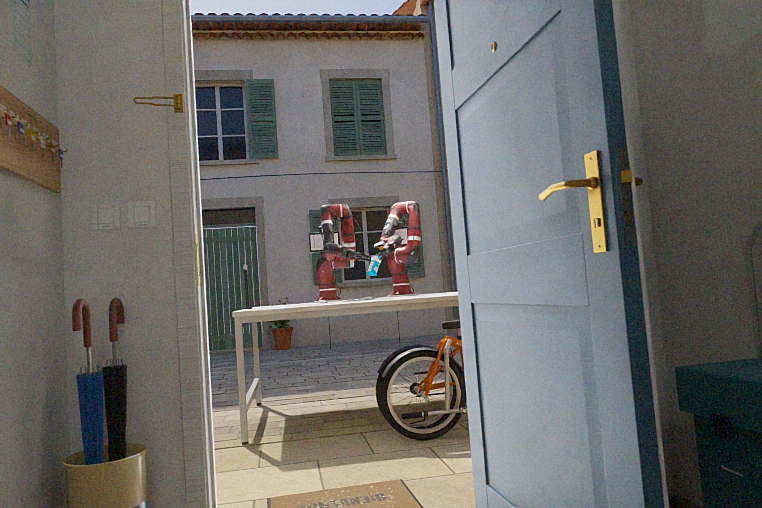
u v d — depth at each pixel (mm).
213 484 1803
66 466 1478
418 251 4552
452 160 1885
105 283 1750
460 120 1809
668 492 1990
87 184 1763
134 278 1764
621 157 1060
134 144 1795
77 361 1720
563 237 1232
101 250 1755
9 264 1387
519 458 1518
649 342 1042
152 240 1781
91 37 1799
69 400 1709
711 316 1799
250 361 7817
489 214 1618
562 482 1301
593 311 1136
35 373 1494
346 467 2811
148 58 1822
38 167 1555
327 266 4552
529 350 1424
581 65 1127
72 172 1759
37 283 1540
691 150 1840
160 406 1748
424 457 2882
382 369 3337
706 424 1401
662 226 2001
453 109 1848
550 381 1328
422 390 3264
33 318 1502
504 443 1609
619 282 1049
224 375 6652
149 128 1806
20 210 1465
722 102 1702
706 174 1783
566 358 1252
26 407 1430
